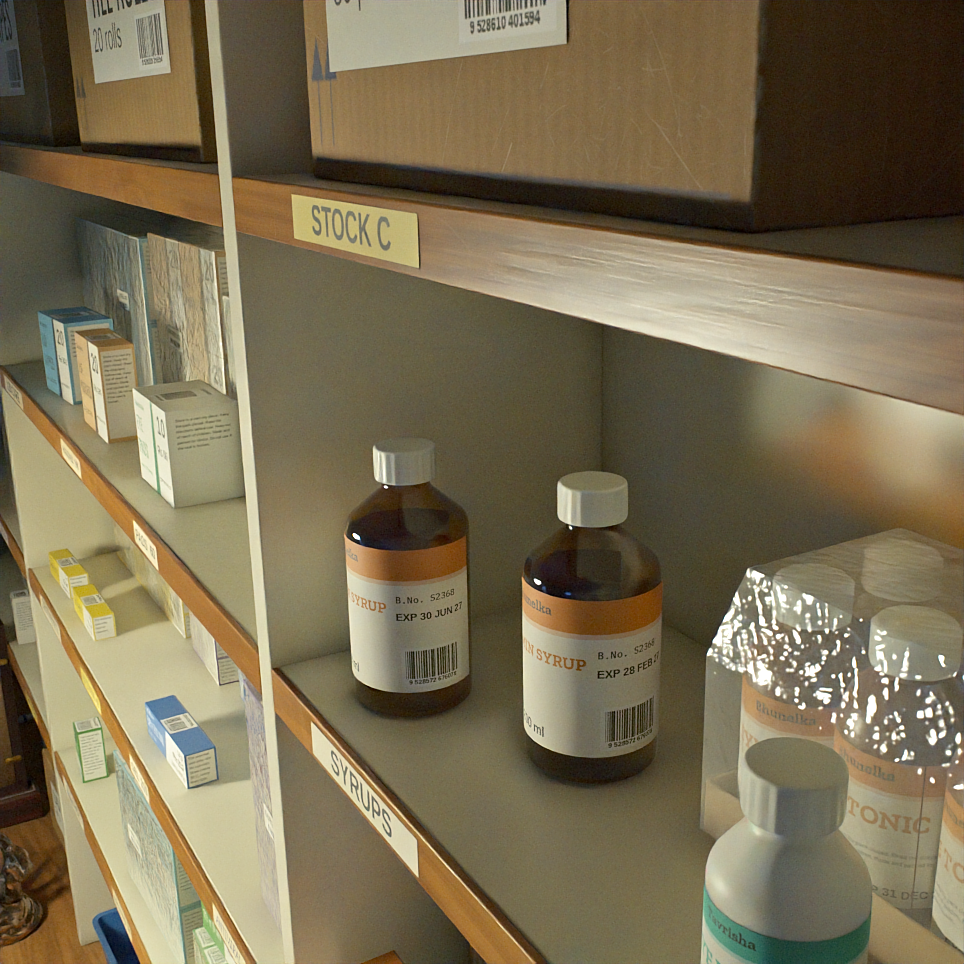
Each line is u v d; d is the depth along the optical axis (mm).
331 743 540
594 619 470
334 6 460
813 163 278
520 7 344
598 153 323
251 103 530
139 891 1206
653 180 303
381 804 495
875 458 497
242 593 697
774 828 319
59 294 1342
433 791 494
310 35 487
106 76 772
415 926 693
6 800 1807
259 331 558
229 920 789
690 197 292
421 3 397
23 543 1395
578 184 333
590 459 670
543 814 477
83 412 1117
